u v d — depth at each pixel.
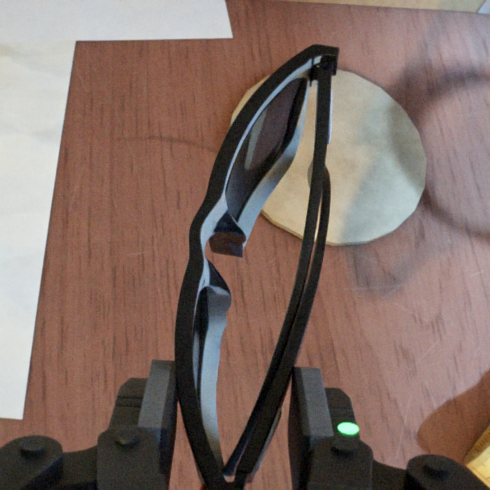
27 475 0.160
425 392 0.361
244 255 0.370
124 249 0.359
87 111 0.383
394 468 0.180
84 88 0.387
